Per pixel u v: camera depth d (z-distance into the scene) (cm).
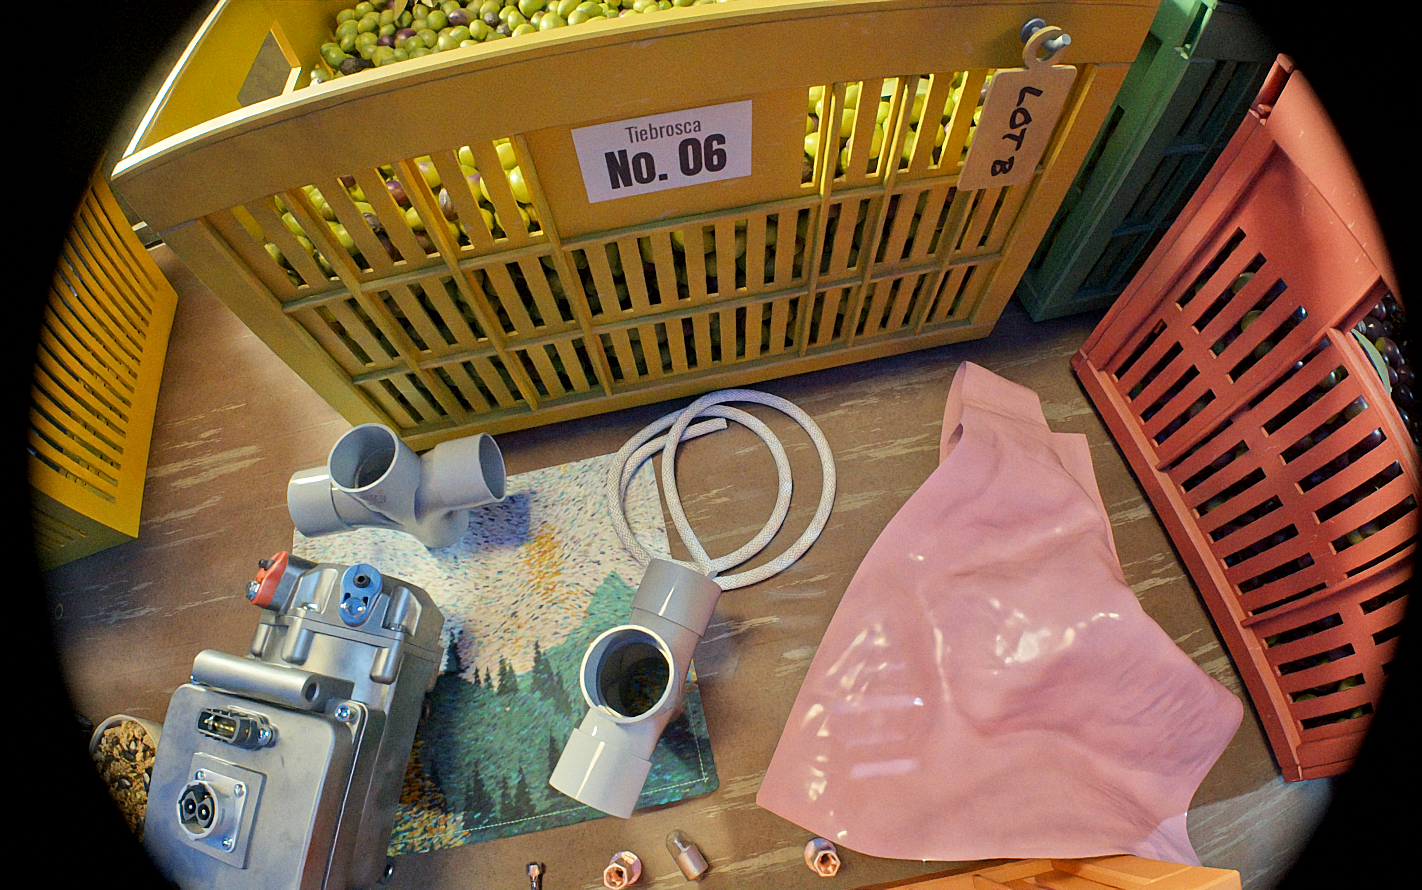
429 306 38.3
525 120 26.3
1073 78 27.9
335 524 37.9
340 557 45.1
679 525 44.8
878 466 47.6
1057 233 48.5
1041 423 45.8
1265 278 31.3
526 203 33.4
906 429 49.0
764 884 35.4
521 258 33.7
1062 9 26.0
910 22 25.7
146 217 24.5
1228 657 40.0
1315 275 28.0
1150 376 43.6
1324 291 27.7
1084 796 33.9
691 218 34.3
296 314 33.7
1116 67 29.3
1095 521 41.6
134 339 50.2
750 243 37.4
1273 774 36.2
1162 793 36.0
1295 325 31.2
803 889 35.2
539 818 37.0
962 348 52.4
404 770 34.3
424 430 46.5
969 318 49.3
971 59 27.9
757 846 36.3
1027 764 36.4
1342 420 29.7
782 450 47.4
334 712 29.2
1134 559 43.6
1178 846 31.7
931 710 39.0
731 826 36.9
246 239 28.4
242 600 43.9
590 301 41.5
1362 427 27.2
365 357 39.9
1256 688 37.0
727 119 29.4
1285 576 35.9
